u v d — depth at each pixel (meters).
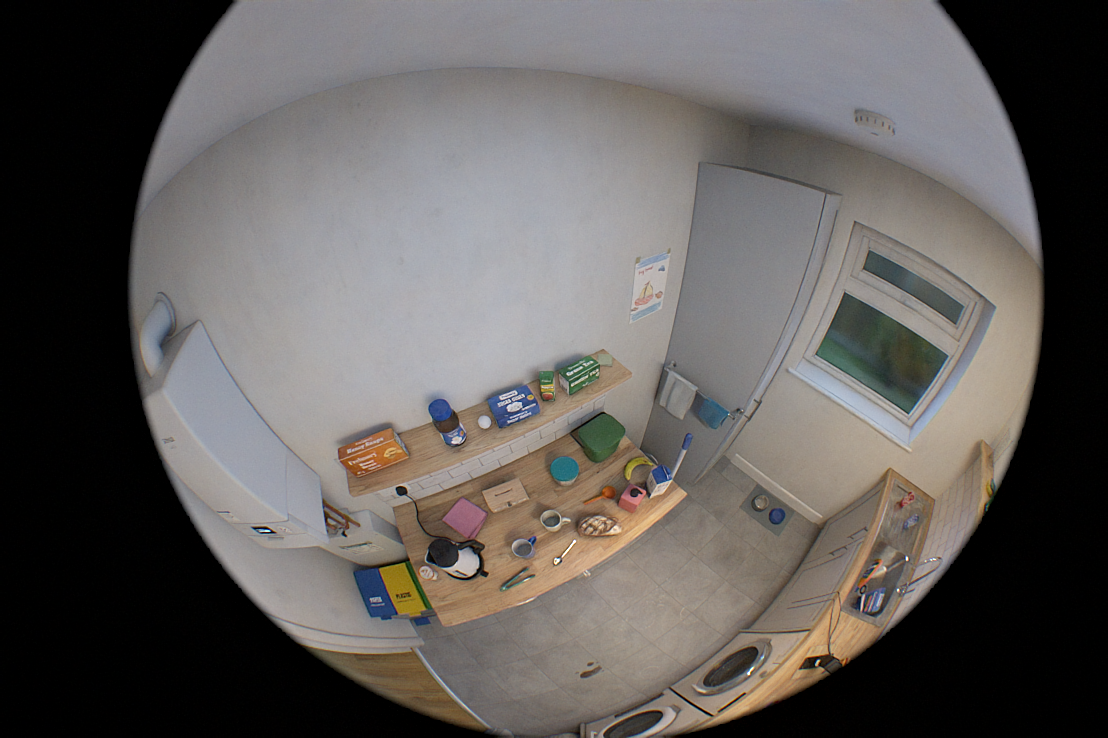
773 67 0.341
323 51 0.164
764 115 0.840
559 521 0.906
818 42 0.180
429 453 0.699
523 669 0.467
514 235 0.739
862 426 0.970
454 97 0.490
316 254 0.438
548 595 1.040
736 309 1.116
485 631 0.713
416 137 0.485
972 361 0.342
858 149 0.762
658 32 0.314
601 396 1.338
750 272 1.016
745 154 1.263
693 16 0.236
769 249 0.920
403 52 0.293
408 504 0.864
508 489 0.958
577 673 0.470
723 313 1.179
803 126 0.803
